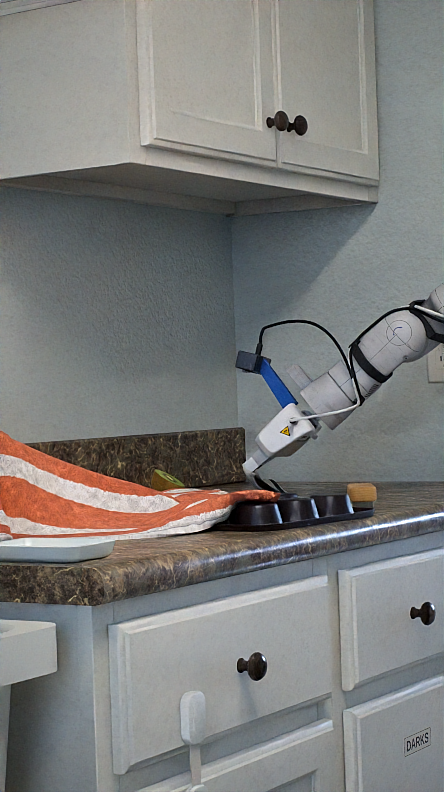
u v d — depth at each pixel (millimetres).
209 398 3057
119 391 2820
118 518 2134
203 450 3000
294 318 3072
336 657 2150
